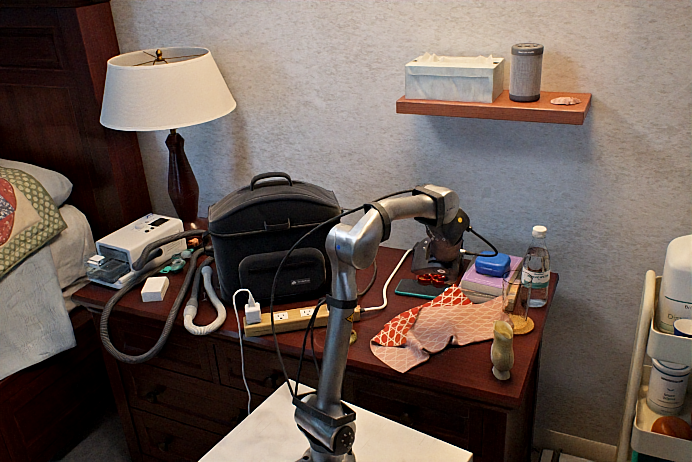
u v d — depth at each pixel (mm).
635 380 1558
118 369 1904
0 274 1937
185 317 1611
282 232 1618
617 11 1513
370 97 1870
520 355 1434
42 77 2169
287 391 1457
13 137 2380
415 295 1675
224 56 2022
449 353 1456
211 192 2282
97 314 1833
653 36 1503
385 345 1489
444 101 1622
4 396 1935
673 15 1469
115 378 1929
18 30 2143
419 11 1707
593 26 1547
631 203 1684
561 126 1677
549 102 1556
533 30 1608
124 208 2272
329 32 1839
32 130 2320
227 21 1964
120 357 1691
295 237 1632
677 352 1437
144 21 2094
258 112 2056
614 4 1509
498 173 1803
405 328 1513
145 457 2051
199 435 1881
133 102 1762
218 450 1305
